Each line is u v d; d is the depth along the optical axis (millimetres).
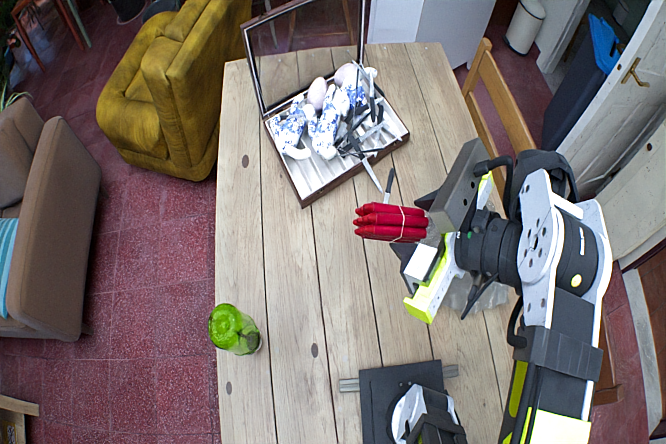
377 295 684
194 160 1356
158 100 1010
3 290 824
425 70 952
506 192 280
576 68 1497
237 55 1478
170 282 1438
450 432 369
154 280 1436
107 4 2421
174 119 1100
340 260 710
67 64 2092
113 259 1461
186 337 1346
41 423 1072
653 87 820
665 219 985
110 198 1596
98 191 1440
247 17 1441
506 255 277
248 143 820
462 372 624
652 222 1054
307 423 582
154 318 1366
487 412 591
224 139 824
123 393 1219
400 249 382
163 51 941
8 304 749
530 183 245
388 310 672
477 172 278
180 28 1006
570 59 2296
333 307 671
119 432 1149
